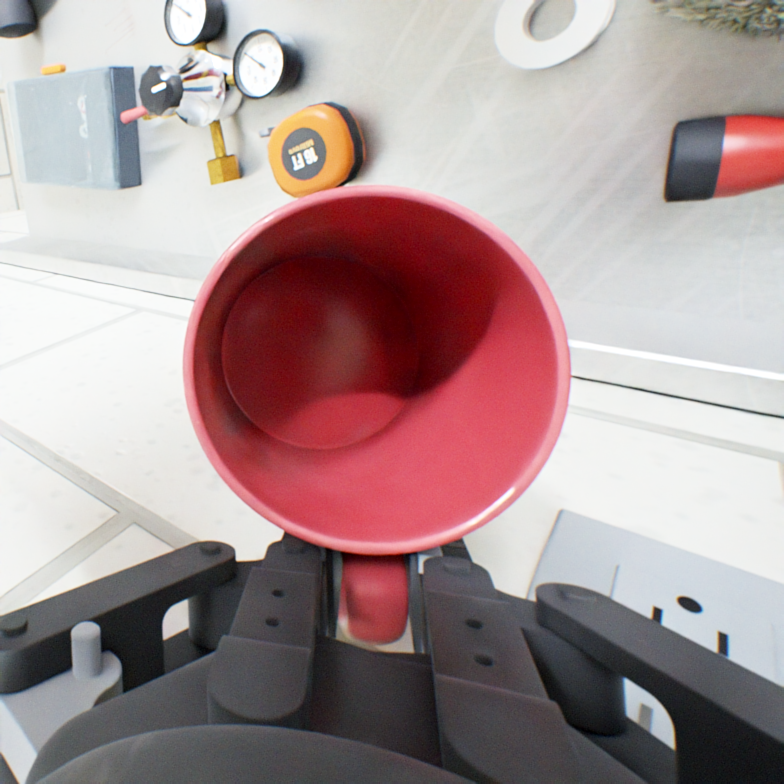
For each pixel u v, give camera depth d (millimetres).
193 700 73
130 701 74
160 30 531
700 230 302
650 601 163
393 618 124
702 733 69
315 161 416
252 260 152
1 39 730
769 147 251
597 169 325
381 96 402
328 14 411
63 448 290
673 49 289
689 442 241
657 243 316
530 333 115
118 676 88
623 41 301
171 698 74
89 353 415
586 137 324
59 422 318
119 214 664
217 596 113
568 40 305
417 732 66
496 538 199
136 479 257
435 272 150
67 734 68
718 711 68
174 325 455
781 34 247
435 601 85
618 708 87
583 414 269
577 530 193
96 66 613
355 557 125
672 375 269
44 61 677
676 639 81
